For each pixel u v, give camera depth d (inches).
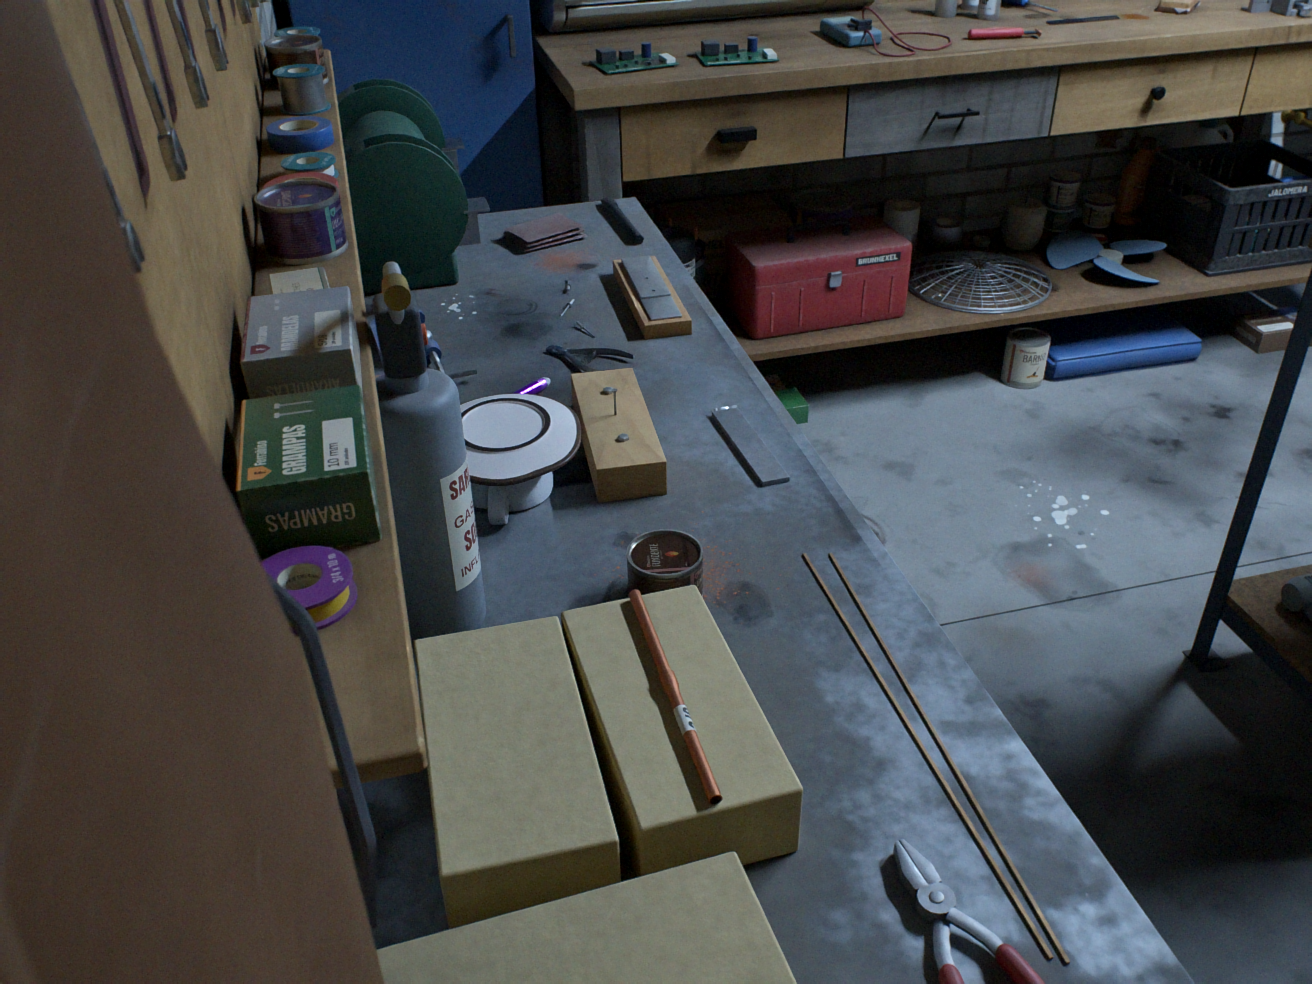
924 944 29.72
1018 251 131.35
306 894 10.58
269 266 37.85
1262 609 82.54
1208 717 83.67
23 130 5.61
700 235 118.37
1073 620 92.60
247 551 9.05
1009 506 105.62
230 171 36.15
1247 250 124.30
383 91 64.11
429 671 34.70
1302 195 122.03
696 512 45.55
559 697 33.70
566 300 61.73
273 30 87.72
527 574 42.53
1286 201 122.12
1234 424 116.55
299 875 10.42
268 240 37.82
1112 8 111.37
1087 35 103.00
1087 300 120.59
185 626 7.85
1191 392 121.95
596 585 41.93
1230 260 124.39
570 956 26.77
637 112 95.14
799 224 113.59
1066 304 119.90
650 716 33.01
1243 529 81.05
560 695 33.77
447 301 61.90
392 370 33.99
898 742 35.42
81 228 6.11
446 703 33.58
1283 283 124.21
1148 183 131.82
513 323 59.58
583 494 46.72
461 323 59.69
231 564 8.57
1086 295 121.58
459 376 54.11
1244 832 75.26
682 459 48.72
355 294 35.95
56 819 6.11
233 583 8.61
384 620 23.20
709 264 120.34
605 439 47.13
